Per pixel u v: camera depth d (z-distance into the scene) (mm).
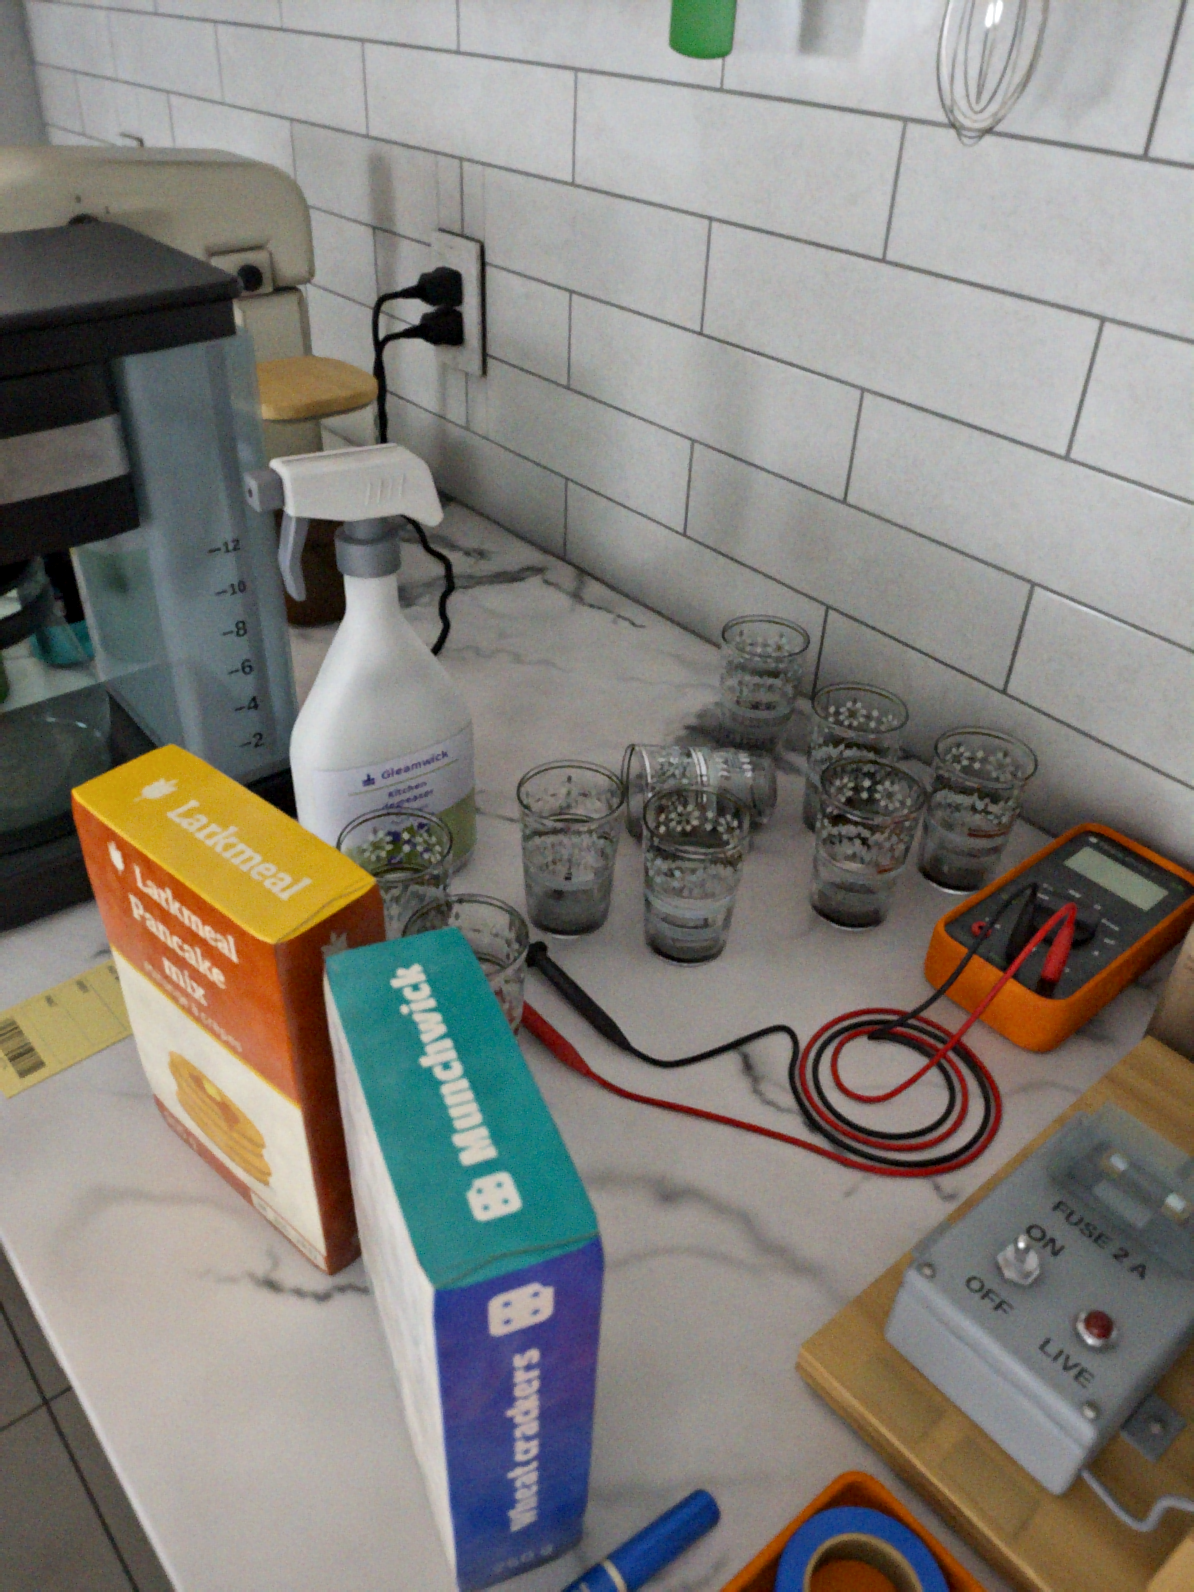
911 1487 454
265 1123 479
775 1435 470
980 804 695
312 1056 440
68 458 571
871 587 837
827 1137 587
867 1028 645
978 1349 432
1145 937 657
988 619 770
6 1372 1397
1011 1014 631
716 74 778
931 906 733
